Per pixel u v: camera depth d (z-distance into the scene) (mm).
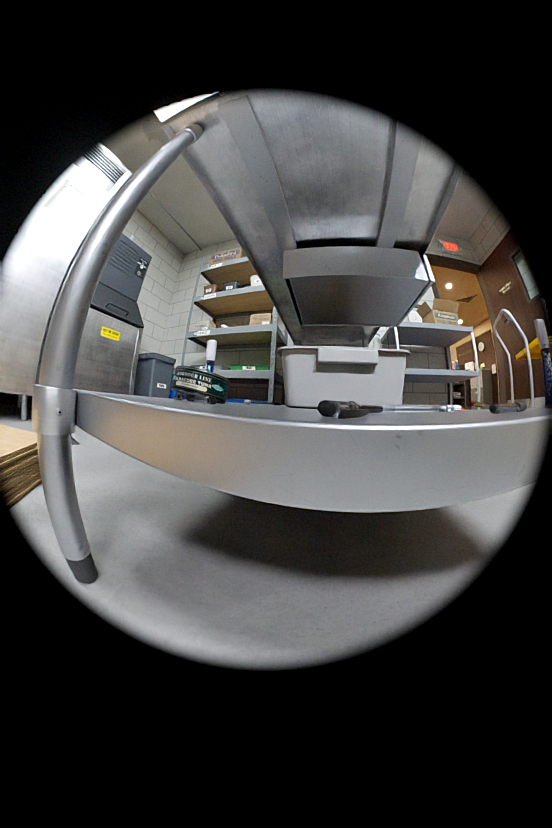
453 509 260
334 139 223
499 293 1022
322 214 499
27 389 511
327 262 621
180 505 357
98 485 327
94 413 125
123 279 1197
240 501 421
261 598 143
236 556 225
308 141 244
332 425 73
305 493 71
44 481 91
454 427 56
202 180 357
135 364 1245
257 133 220
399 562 173
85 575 85
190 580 158
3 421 362
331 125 184
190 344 2298
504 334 1065
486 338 3096
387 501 60
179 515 316
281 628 96
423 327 1113
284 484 74
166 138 747
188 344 2309
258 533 295
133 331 1203
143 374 1479
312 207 475
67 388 126
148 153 855
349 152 252
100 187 608
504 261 791
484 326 3133
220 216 1945
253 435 81
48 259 505
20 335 450
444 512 264
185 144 183
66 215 492
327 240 621
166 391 1620
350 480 67
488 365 3086
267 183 380
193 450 89
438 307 1142
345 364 321
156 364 1482
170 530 260
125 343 1144
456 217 1115
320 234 596
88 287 135
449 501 50
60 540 82
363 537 262
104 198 685
